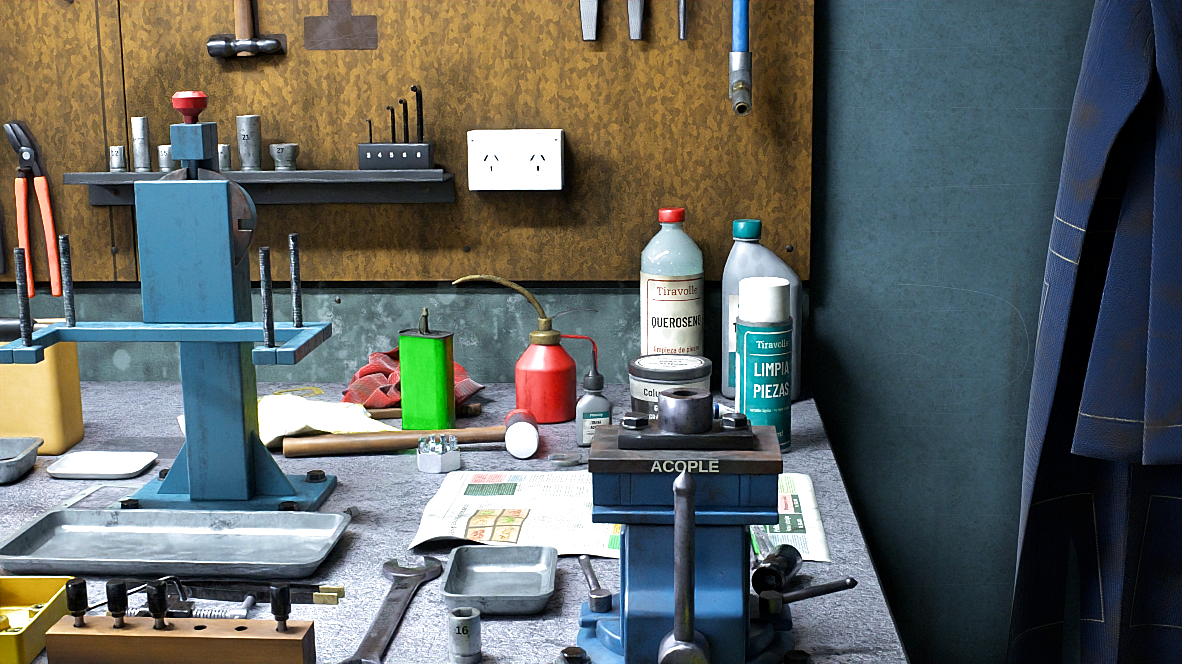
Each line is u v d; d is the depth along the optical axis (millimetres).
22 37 1980
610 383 2038
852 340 2020
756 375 1650
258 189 1994
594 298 2016
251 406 1482
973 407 2027
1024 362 2010
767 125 1936
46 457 1688
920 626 2095
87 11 1967
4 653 1090
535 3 1925
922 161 1966
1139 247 1854
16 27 1978
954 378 2021
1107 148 1803
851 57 1945
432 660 1111
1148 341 1868
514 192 1976
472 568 1301
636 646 947
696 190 1959
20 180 2001
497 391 1997
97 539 1393
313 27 1950
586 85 1942
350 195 1987
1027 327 2000
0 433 1690
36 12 1972
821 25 1940
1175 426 1876
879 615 1189
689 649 909
